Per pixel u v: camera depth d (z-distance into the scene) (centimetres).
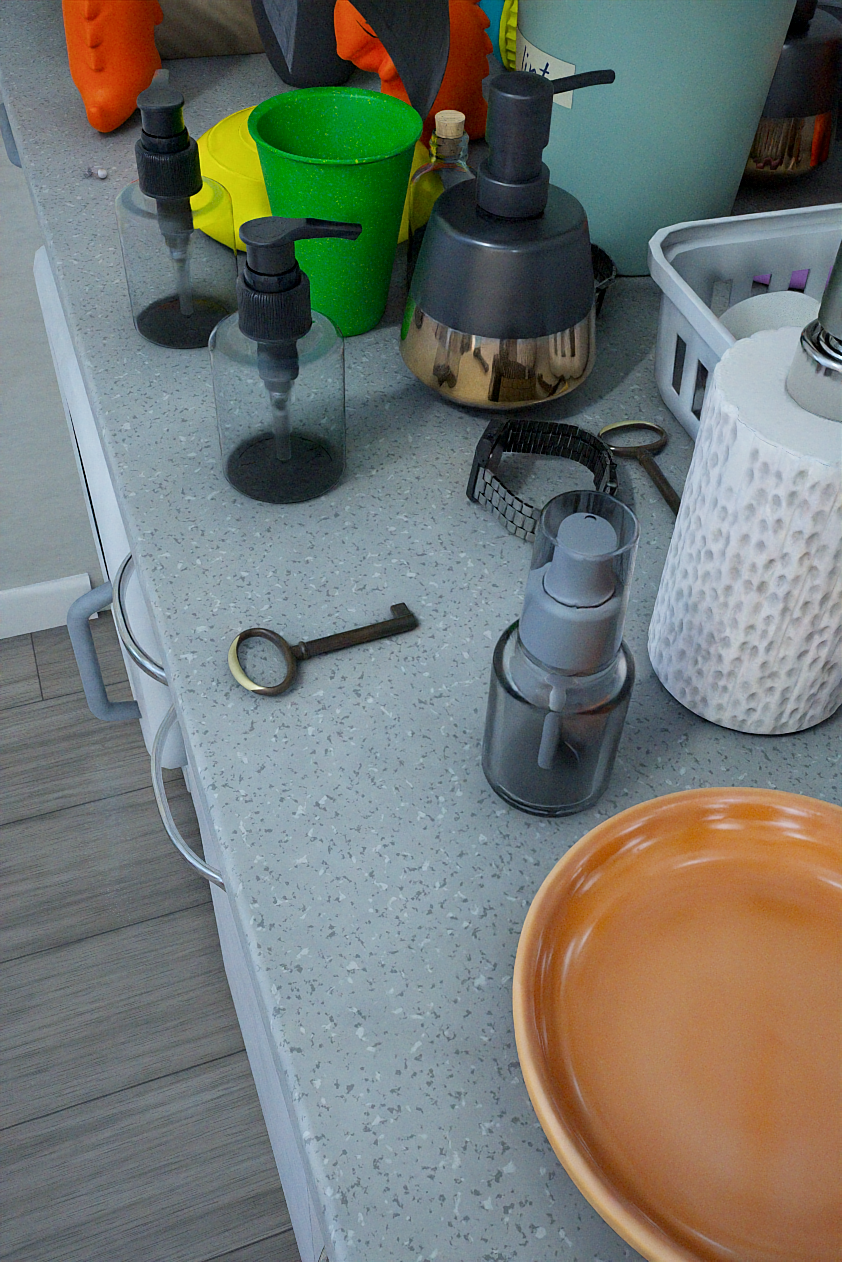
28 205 129.6
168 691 106.1
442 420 57.4
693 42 57.6
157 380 58.9
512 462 55.2
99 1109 123.5
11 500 155.5
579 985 35.9
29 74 85.0
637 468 55.2
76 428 94.8
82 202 71.7
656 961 36.5
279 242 45.4
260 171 65.7
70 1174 118.9
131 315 63.0
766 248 58.1
